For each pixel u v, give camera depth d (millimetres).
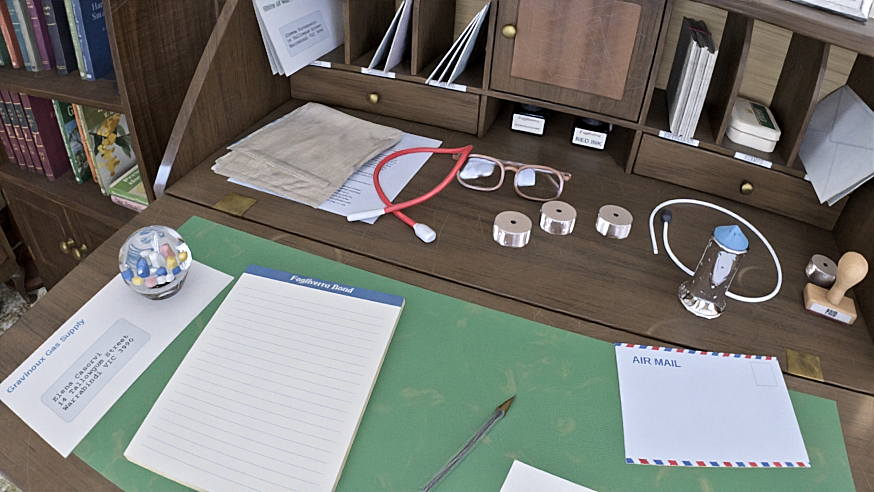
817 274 486
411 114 714
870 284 450
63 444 307
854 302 467
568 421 362
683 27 621
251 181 581
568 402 375
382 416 360
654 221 566
